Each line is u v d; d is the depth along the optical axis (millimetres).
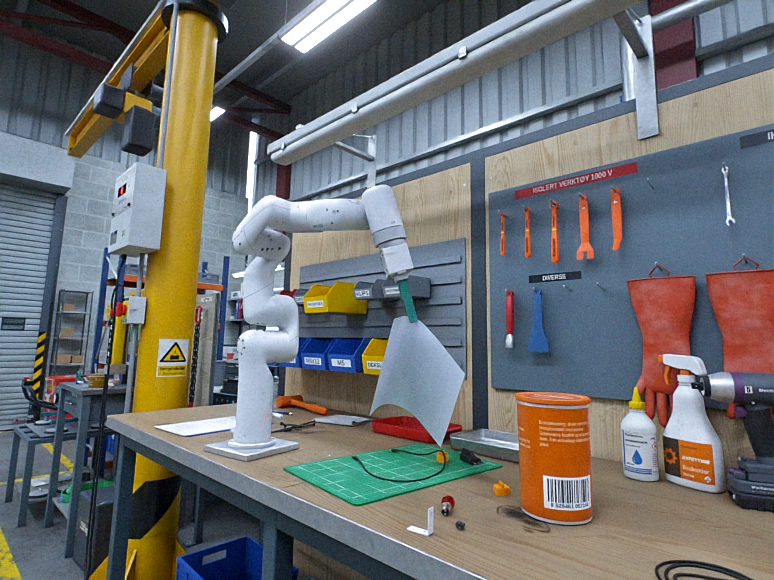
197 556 1764
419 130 5723
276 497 893
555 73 4460
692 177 1105
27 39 5160
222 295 4651
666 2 3718
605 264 1223
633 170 1201
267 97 7525
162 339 2102
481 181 1551
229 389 3004
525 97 4709
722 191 1059
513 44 1070
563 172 1351
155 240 2066
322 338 1853
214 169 8034
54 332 5972
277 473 995
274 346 1229
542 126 4491
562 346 1278
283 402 1956
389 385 1004
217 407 1949
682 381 988
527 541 674
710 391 888
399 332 975
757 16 3370
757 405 858
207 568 1787
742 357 967
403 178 1818
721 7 3552
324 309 1715
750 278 967
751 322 959
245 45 6548
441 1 5644
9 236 5698
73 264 6234
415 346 997
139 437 1446
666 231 1130
